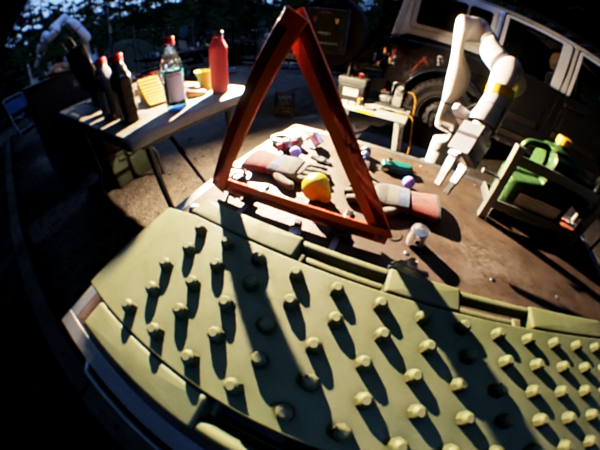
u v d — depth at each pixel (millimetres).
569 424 144
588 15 3878
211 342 198
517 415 172
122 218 1002
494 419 171
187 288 237
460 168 489
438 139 958
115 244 864
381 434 160
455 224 569
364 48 2058
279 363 202
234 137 376
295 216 492
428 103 2496
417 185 682
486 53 473
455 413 180
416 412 170
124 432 269
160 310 203
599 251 1644
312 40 258
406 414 178
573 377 202
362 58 2297
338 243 456
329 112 321
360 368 205
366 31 1884
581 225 518
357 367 208
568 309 394
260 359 188
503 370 220
